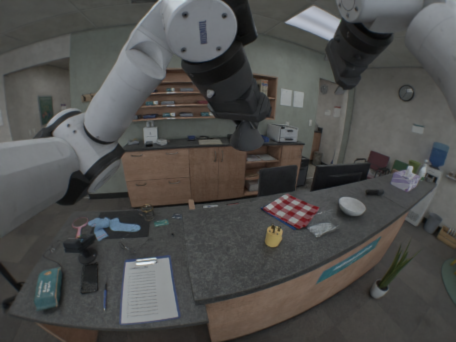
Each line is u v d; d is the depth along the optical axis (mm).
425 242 1399
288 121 2833
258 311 653
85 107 1803
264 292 574
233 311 578
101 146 217
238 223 495
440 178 1457
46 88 2143
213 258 366
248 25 163
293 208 560
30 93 1727
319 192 689
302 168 2945
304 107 2828
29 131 1826
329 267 695
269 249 397
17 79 1355
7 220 69
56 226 1522
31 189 99
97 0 919
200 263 349
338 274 811
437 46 63
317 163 4259
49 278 386
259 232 459
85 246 560
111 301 440
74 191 176
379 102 2533
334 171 825
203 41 129
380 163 2599
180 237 845
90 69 1643
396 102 2183
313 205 571
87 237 602
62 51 1380
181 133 2392
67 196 170
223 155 2237
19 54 1080
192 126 2404
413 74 1734
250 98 251
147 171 2005
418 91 1731
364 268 1053
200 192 2330
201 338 811
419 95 1731
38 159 114
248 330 765
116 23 1473
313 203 605
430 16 57
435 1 60
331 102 3792
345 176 838
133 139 2071
